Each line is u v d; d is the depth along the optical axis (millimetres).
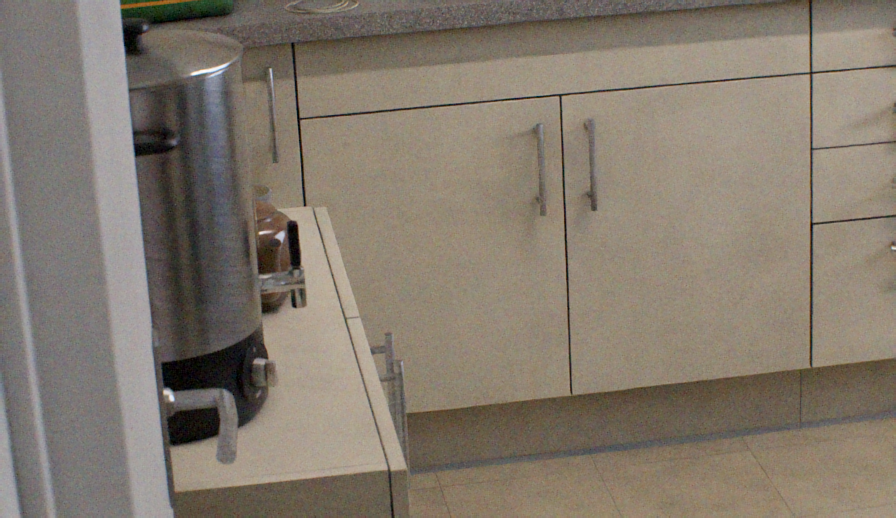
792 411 4171
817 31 3861
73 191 924
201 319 2265
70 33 902
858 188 3971
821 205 3970
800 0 3838
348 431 2309
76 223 929
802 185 3952
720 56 3849
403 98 3787
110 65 1319
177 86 2180
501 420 4083
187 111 2195
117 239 1136
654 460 4088
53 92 909
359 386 2425
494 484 4029
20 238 927
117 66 1504
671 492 3953
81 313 942
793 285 4013
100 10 1205
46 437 958
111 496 972
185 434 2294
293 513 2213
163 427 1824
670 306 3989
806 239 3988
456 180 3850
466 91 3800
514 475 4061
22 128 912
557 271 3934
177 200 2215
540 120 3837
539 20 3737
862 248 4011
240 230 2287
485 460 4103
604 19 3795
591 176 3840
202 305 2262
